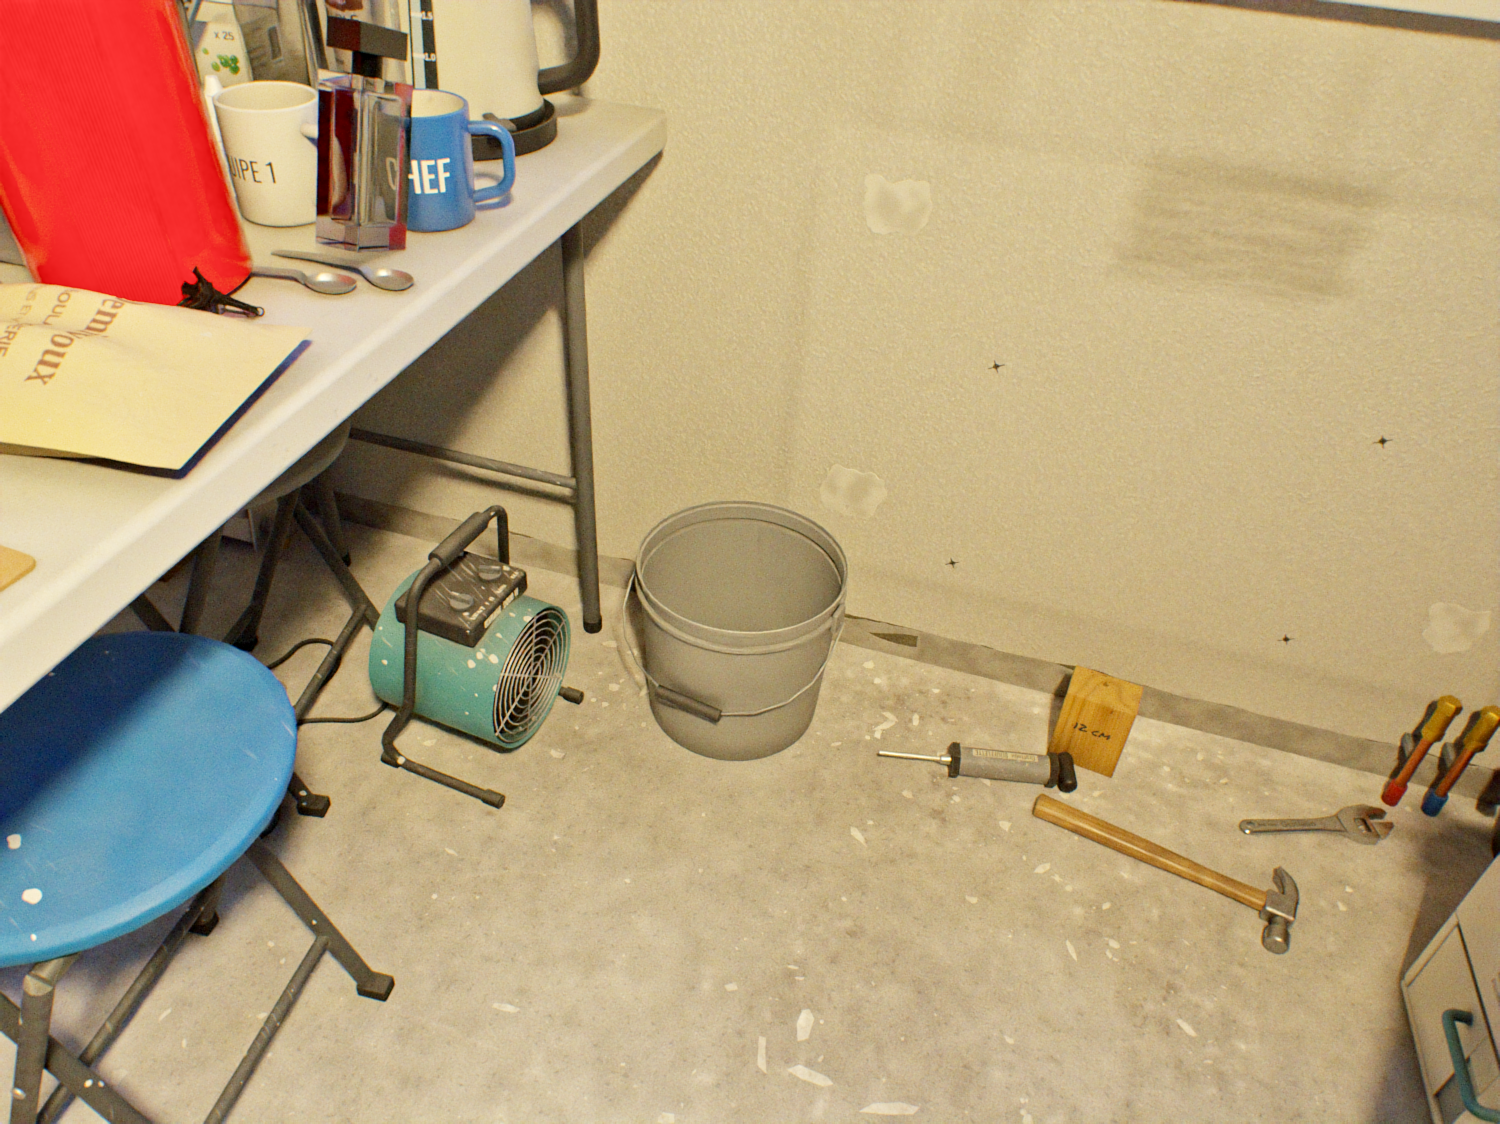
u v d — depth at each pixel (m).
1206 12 1.047
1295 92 1.065
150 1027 1.125
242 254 0.792
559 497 1.644
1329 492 1.290
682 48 1.210
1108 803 1.436
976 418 1.368
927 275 1.279
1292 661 1.440
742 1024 1.166
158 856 0.761
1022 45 1.110
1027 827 1.396
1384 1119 1.129
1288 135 1.088
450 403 1.600
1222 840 1.400
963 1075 1.138
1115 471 1.355
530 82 1.053
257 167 0.859
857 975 1.219
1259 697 1.488
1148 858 1.349
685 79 1.228
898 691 1.575
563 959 1.213
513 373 1.535
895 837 1.371
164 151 0.705
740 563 1.551
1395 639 1.377
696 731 1.425
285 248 0.863
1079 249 1.211
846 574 1.392
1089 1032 1.183
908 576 1.541
